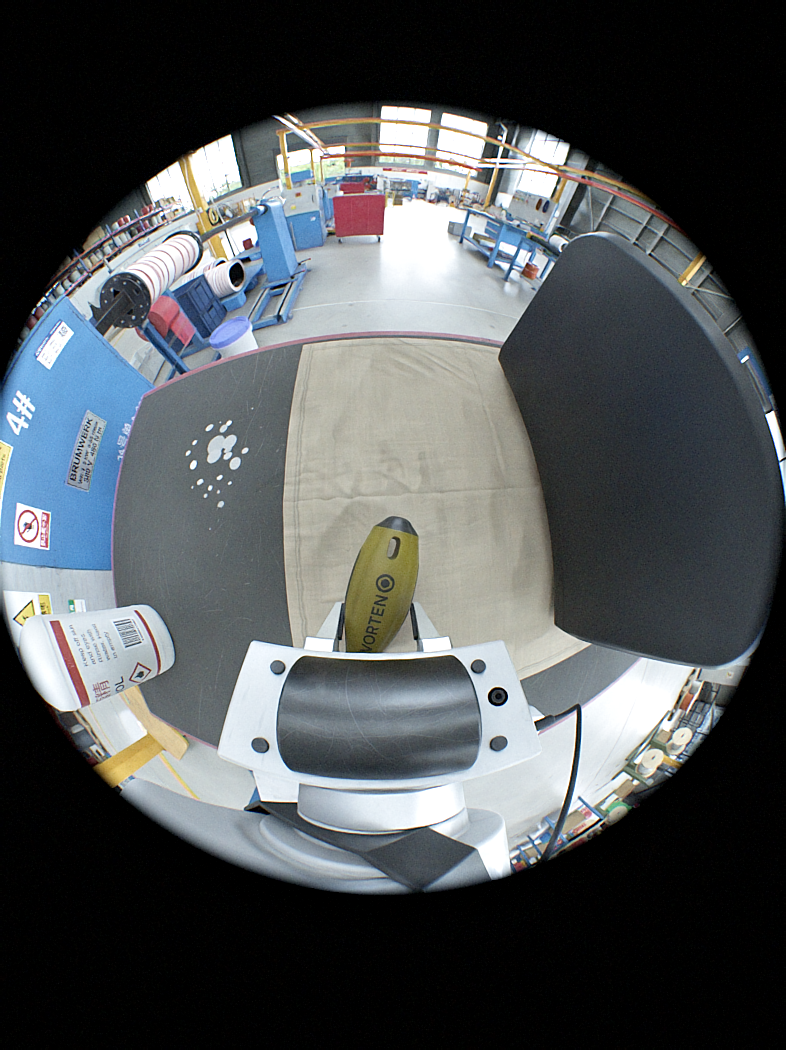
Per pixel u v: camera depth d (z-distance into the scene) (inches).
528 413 5.85
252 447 6.31
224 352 40.96
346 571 5.61
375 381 6.93
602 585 3.37
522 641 5.24
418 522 5.96
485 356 7.56
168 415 6.55
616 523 3.15
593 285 2.00
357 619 4.14
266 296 52.98
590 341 2.90
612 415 2.98
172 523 5.61
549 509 5.46
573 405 4.05
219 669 4.63
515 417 6.91
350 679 1.98
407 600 4.41
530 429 5.94
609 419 3.08
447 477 6.26
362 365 7.10
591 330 2.73
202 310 40.82
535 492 6.28
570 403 4.13
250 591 5.37
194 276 41.49
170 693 3.92
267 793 5.39
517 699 1.99
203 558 5.46
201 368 7.27
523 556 5.84
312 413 6.58
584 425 3.84
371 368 7.08
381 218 57.38
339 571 5.60
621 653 4.92
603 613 3.16
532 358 5.04
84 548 5.64
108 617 2.53
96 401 6.17
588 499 3.98
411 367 7.16
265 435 6.41
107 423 7.85
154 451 6.16
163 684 3.98
